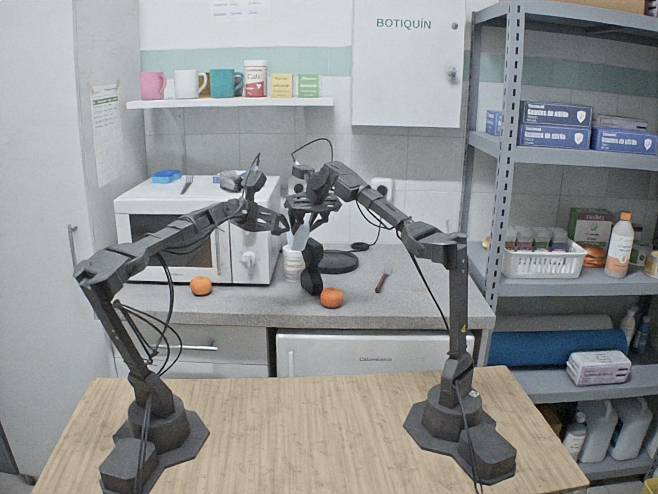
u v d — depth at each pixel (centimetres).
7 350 151.7
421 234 102.4
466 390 107.4
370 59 154.8
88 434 103.9
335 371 138.4
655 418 181.3
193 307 136.0
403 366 137.4
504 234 143.2
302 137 175.0
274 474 95.9
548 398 162.1
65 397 156.9
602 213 172.6
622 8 125.3
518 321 186.6
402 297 143.7
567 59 166.0
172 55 169.4
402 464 98.7
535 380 169.4
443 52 153.3
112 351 143.2
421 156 179.4
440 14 149.5
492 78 169.5
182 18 165.2
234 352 141.7
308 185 122.7
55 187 133.2
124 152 159.8
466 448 97.2
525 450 100.9
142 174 177.1
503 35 164.5
